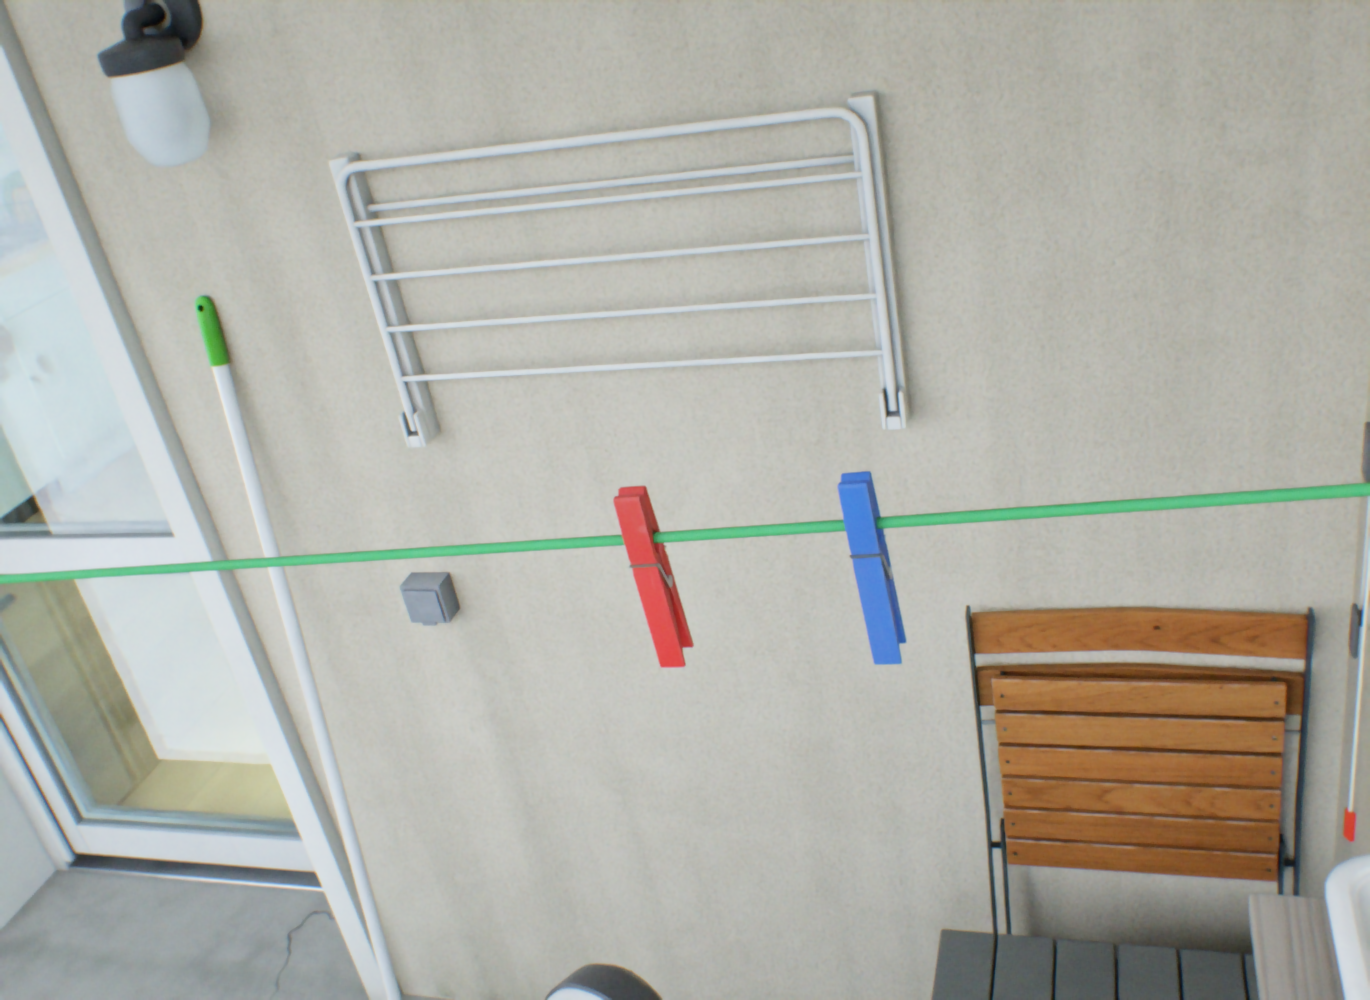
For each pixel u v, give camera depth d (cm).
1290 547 157.3
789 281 157.2
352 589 201.8
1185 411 152.3
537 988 239.9
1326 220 137.7
